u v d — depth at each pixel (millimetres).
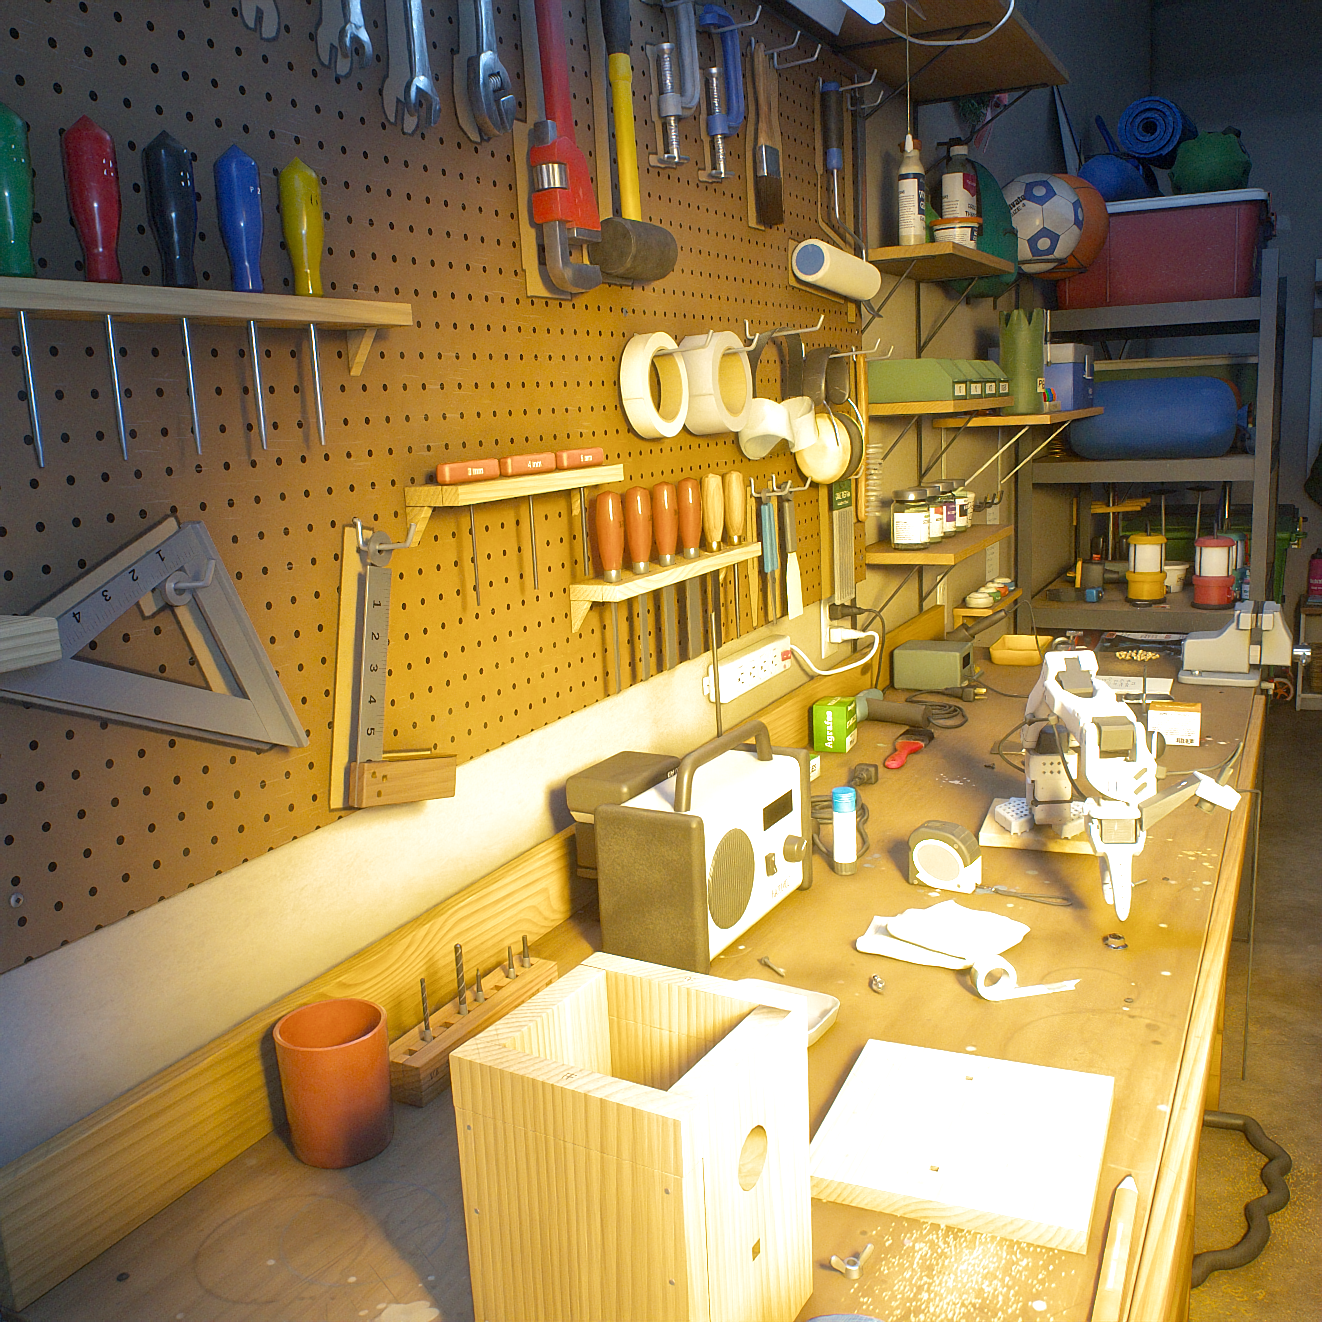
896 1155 846
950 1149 850
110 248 726
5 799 732
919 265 2184
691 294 1498
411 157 1029
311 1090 874
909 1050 982
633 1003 745
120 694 769
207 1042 940
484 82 1068
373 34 980
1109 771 1161
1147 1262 752
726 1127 629
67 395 755
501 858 1280
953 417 2663
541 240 1205
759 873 1251
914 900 1314
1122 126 3202
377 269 999
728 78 1527
